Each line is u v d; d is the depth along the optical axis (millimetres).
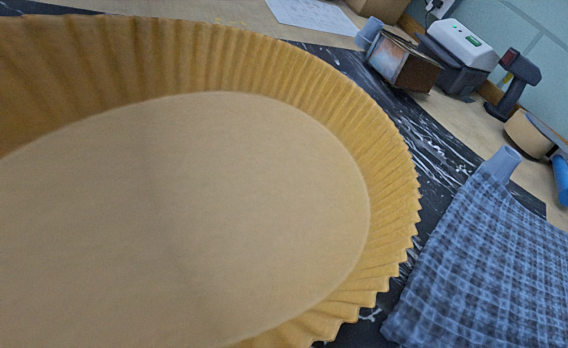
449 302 86
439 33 417
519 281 134
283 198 66
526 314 106
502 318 94
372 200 116
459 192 187
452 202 170
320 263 58
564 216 309
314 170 97
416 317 63
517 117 444
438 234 128
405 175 124
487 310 95
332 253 68
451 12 624
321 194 90
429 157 219
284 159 81
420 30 615
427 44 371
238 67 70
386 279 55
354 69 235
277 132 88
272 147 78
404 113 253
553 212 300
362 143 141
